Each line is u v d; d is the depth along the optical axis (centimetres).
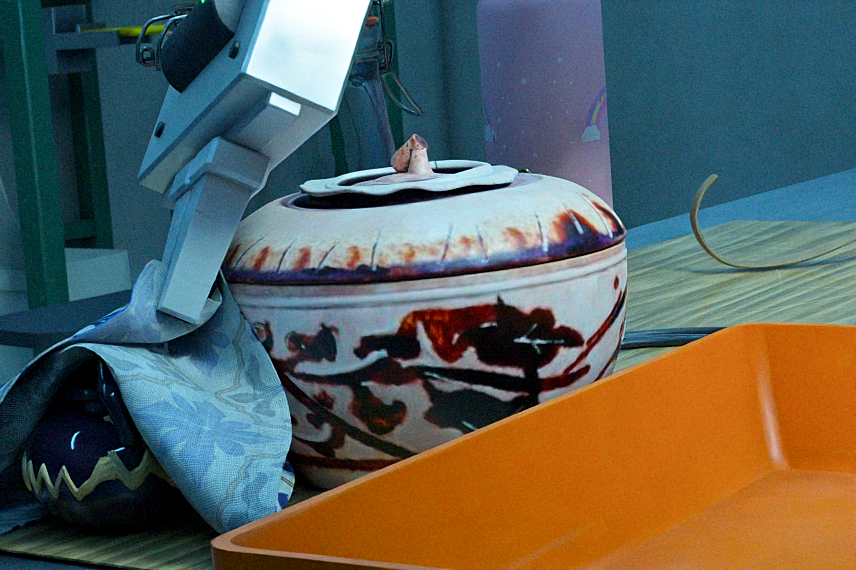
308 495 75.7
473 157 468.0
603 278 74.7
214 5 73.4
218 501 66.9
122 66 389.8
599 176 122.7
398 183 76.7
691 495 69.5
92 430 70.9
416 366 71.7
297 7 70.9
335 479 75.4
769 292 112.2
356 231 72.5
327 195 75.6
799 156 423.2
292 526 53.6
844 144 417.3
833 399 73.6
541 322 72.6
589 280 74.0
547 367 73.2
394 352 71.6
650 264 125.1
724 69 429.6
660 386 69.7
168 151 77.5
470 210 72.8
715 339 73.5
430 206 73.2
